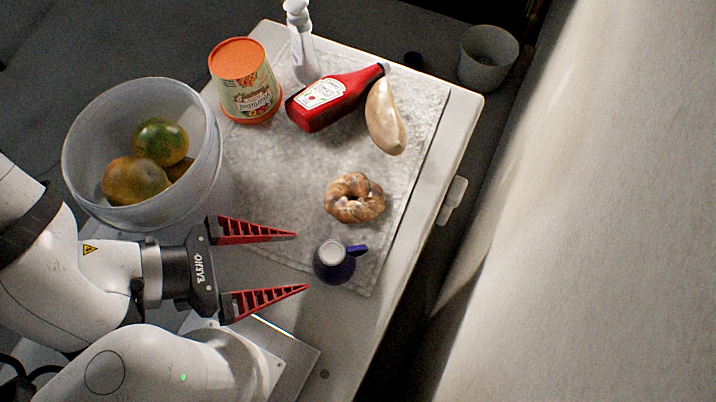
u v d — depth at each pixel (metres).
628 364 0.168
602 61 0.447
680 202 0.180
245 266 0.614
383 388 1.309
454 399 0.469
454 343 0.649
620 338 0.184
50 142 1.718
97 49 1.961
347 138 0.707
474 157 1.683
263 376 0.501
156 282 0.410
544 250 0.380
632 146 0.267
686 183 0.181
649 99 0.267
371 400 1.293
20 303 0.274
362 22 2.019
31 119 1.776
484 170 1.657
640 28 0.345
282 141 0.704
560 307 0.278
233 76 0.626
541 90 0.937
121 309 0.362
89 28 2.032
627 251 0.215
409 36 1.978
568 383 0.215
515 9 2.076
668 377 0.138
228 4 2.086
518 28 2.014
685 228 0.168
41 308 0.286
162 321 0.577
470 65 1.691
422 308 1.422
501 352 0.371
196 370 0.346
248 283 0.603
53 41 1.999
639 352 0.164
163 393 0.293
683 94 0.217
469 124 0.727
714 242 0.144
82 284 0.318
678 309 0.150
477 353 0.463
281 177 0.674
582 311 0.240
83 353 0.289
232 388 0.445
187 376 0.322
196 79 1.862
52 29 2.041
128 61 1.919
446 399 0.512
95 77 1.879
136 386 0.276
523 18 1.988
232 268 0.612
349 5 2.074
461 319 0.688
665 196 0.197
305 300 0.593
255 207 0.651
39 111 1.795
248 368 0.467
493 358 0.388
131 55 1.937
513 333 0.361
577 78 0.558
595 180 0.317
